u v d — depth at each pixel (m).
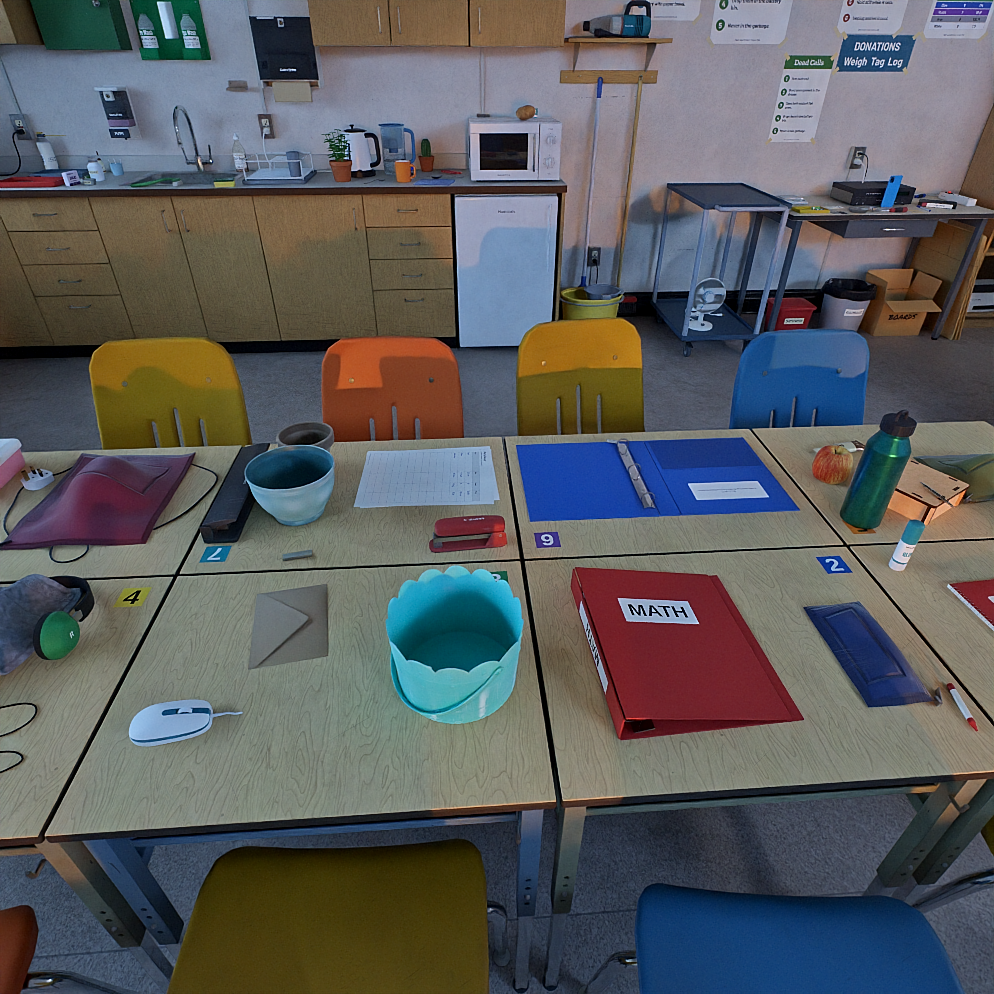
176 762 0.796
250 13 3.222
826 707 0.866
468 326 3.625
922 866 1.013
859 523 1.189
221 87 3.391
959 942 1.245
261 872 0.922
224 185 3.141
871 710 0.862
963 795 0.865
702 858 1.375
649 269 4.111
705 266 4.126
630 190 3.776
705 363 3.614
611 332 1.877
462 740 0.823
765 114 3.648
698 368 3.555
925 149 3.816
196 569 1.096
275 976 0.829
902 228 3.504
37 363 3.585
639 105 3.524
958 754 0.808
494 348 3.791
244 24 3.245
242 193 3.137
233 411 1.792
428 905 0.890
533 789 0.768
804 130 3.709
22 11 3.025
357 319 3.570
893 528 1.198
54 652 0.902
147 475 1.298
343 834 1.415
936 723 0.846
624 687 0.837
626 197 3.797
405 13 3.019
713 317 3.919
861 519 1.183
